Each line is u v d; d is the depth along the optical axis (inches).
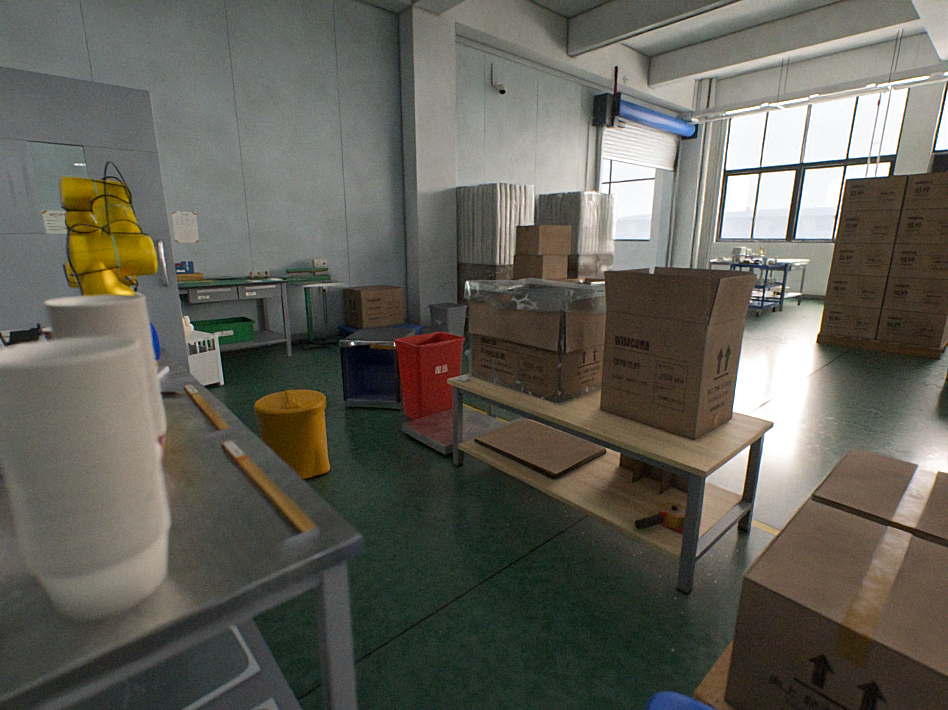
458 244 263.04
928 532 49.33
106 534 21.32
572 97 320.48
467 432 113.64
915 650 35.30
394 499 90.60
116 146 113.24
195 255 190.89
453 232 259.33
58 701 20.61
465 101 263.85
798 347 214.38
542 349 85.73
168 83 175.52
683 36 314.51
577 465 91.02
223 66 185.93
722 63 315.56
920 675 34.37
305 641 58.90
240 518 30.11
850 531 49.47
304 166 212.82
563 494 82.01
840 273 213.09
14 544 27.55
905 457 108.02
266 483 33.43
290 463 95.61
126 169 115.22
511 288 104.98
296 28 200.78
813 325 267.08
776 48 292.19
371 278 244.64
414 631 60.41
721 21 292.43
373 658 56.54
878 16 256.12
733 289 67.59
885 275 201.77
